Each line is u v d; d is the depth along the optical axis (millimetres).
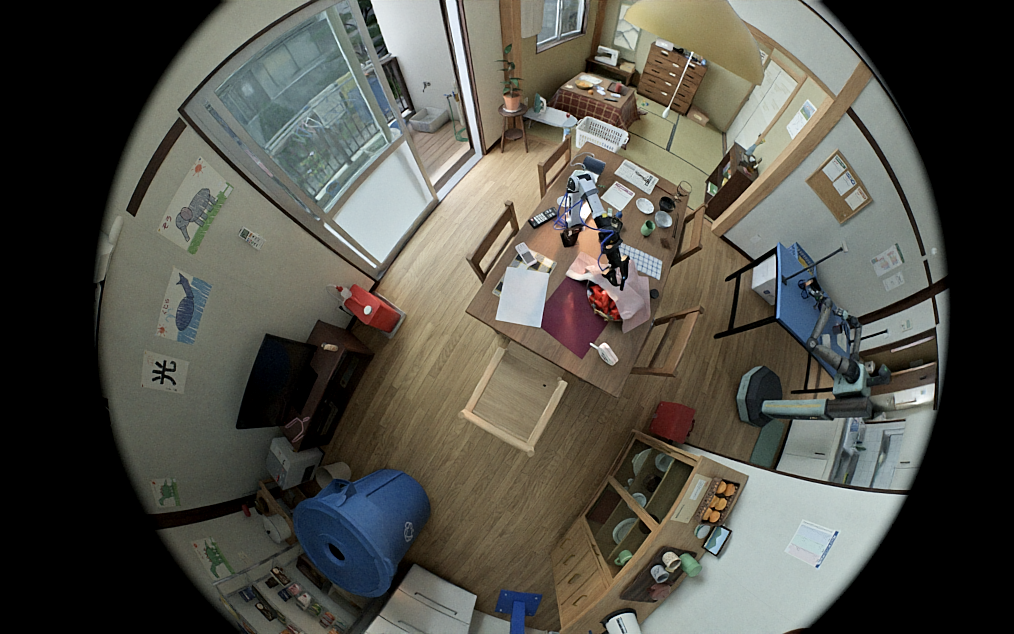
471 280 1968
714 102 2359
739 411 1540
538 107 2243
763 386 1407
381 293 1955
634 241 1265
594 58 2726
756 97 1601
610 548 1012
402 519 1064
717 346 1771
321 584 710
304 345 1205
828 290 1331
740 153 1555
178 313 405
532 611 1119
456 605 960
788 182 1068
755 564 324
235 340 821
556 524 1429
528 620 1081
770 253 1326
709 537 623
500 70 1535
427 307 1913
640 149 2421
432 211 2171
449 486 1527
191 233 395
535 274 1213
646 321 1141
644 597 553
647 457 1243
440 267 2007
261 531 745
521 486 1529
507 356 1287
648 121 2624
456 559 1325
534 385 1244
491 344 1825
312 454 1427
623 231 1283
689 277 1952
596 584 699
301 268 1167
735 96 2005
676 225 1294
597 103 2194
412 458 1585
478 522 1440
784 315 1061
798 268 1157
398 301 1932
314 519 707
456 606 949
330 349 1315
